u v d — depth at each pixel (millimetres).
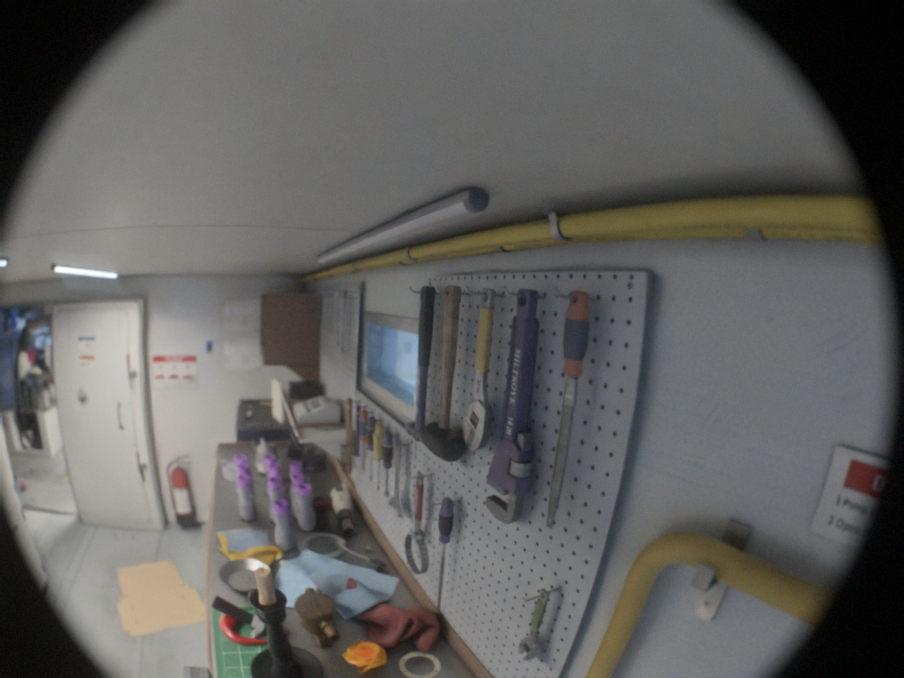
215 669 597
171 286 2307
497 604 652
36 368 2691
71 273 1558
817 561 211
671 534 344
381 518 1224
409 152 337
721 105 160
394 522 1118
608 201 426
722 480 330
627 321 434
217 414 2572
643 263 429
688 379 378
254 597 614
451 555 811
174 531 2370
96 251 866
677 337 391
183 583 1852
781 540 255
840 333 218
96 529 2037
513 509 567
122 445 2144
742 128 176
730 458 325
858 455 191
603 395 468
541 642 534
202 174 365
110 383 2069
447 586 826
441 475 852
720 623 293
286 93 212
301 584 953
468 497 752
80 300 1905
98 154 239
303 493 1256
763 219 237
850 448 202
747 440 308
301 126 271
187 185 398
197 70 160
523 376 556
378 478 1145
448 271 861
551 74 182
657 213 334
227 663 625
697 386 367
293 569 1013
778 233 251
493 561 670
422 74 196
